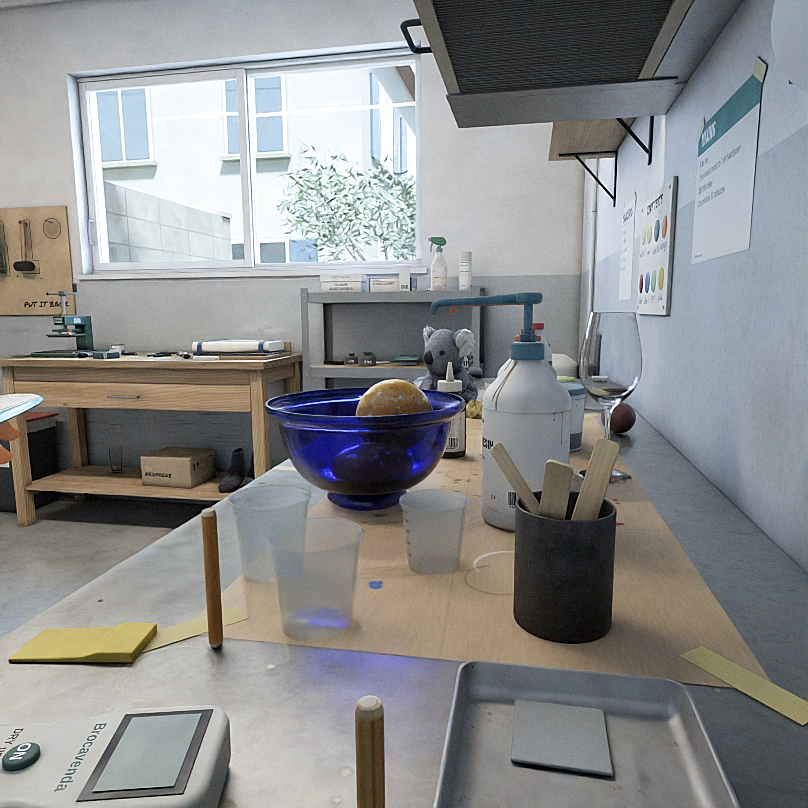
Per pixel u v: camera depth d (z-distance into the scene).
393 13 3.008
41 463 3.569
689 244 0.972
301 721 0.350
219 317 3.425
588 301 2.606
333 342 3.317
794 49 0.343
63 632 0.443
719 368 0.806
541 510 0.425
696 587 0.512
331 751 0.326
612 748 0.322
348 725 0.346
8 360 3.092
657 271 1.170
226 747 0.302
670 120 1.129
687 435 0.958
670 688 0.349
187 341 3.486
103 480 3.359
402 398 0.744
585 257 2.801
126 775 0.269
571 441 0.991
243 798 0.295
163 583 0.529
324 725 0.346
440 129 3.046
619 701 0.354
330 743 0.332
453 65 0.954
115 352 3.086
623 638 0.434
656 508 0.717
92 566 2.748
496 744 0.326
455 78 0.990
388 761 0.318
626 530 0.645
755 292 0.684
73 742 0.291
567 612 0.424
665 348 1.125
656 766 0.309
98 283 3.542
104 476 3.441
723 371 0.789
